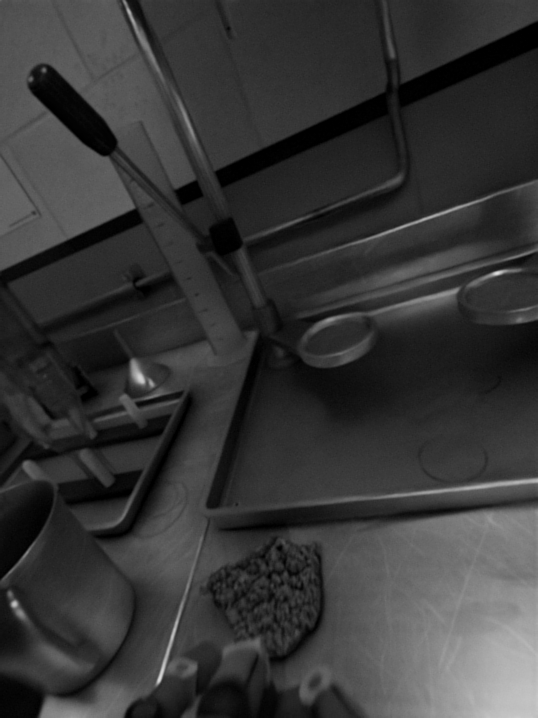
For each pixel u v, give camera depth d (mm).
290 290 737
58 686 306
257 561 322
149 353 884
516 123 569
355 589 296
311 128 617
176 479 488
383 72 562
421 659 246
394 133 569
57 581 285
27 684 108
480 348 454
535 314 364
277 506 349
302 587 295
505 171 605
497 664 230
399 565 298
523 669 224
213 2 550
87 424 620
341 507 338
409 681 239
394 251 663
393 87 497
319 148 630
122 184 718
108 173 711
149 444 570
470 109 569
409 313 579
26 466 513
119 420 671
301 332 539
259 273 736
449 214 616
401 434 396
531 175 602
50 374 775
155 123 651
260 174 668
